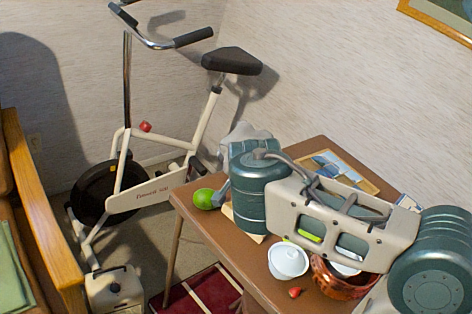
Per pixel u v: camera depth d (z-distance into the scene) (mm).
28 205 812
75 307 796
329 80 1329
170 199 872
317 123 1428
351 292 638
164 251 1512
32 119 1267
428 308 244
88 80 1372
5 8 916
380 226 280
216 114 1926
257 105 1668
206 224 808
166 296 1188
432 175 1089
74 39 1208
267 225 348
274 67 1527
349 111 1296
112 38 1334
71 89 1335
